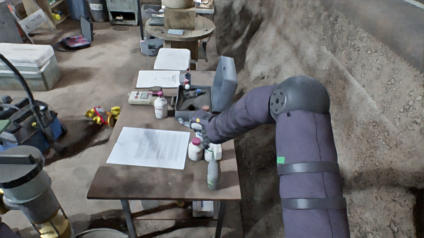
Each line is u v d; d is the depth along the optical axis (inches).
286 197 15.30
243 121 22.58
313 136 15.18
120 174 41.85
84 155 83.36
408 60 38.24
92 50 142.90
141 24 136.80
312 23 70.10
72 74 121.78
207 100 57.31
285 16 90.12
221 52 147.17
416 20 40.72
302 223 14.20
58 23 164.33
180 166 43.93
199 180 41.94
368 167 42.77
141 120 52.79
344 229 13.88
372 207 39.97
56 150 79.93
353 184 45.59
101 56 138.00
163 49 81.88
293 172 15.00
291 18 85.30
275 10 100.94
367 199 41.67
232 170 44.02
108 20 178.51
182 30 99.25
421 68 35.87
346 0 54.66
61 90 110.97
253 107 19.97
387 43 42.59
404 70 39.83
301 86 16.05
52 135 77.47
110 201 70.98
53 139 79.78
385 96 42.58
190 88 60.75
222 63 52.43
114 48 146.61
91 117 97.53
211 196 39.71
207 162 45.07
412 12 44.34
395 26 41.30
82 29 150.38
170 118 53.90
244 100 21.77
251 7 138.47
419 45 36.33
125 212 54.38
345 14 54.66
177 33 96.54
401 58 39.94
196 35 96.95
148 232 64.91
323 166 14.55
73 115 98.52
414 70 37.50
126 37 159.97
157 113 52.90
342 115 54.65
